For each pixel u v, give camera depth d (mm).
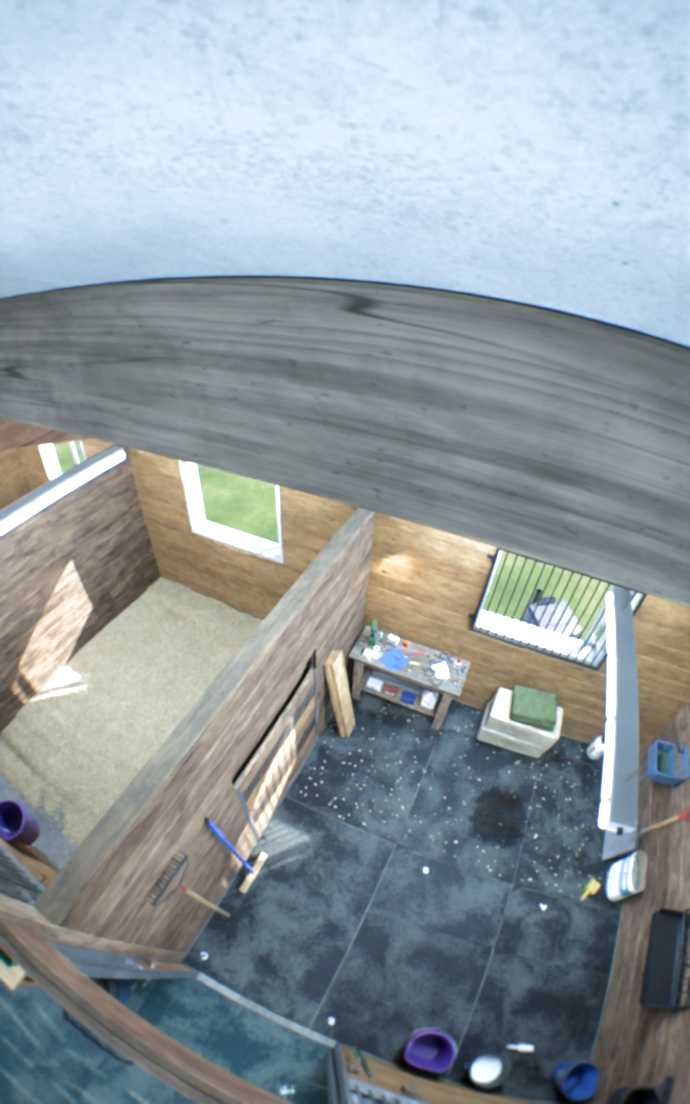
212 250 182
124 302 268
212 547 5098
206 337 260
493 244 124
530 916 2954
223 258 196
